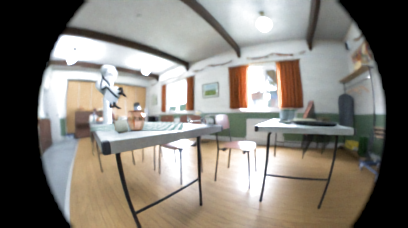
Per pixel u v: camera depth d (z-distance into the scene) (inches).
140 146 14.94
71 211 15.69
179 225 27.26
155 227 24.84
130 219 25.25
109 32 71.77
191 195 43.65
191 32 102.52
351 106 65.75
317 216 22.08
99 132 17.45
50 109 74.68
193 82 177.04
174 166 72.62
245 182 53.08
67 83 102.34
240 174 61.90
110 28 67.08
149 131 21.04
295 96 103.89
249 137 131.90
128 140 13.44
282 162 72.55
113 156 77.85
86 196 26.82
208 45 130.27
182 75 189.54
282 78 109.13
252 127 129.72
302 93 99.32
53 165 33.33
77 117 118.66
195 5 59.94
